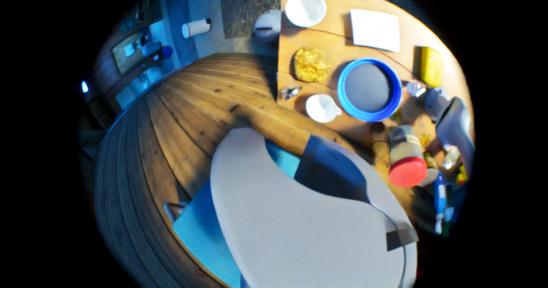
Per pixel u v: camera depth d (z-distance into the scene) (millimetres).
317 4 127
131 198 185
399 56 113
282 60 322
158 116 467
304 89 361
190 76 826
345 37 179
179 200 237
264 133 393
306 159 104
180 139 368
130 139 356
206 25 1014
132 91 3926
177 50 2008
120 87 1135
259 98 524
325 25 175
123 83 1192
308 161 98
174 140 364
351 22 133
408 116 182
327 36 196
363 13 89
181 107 504
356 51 183
